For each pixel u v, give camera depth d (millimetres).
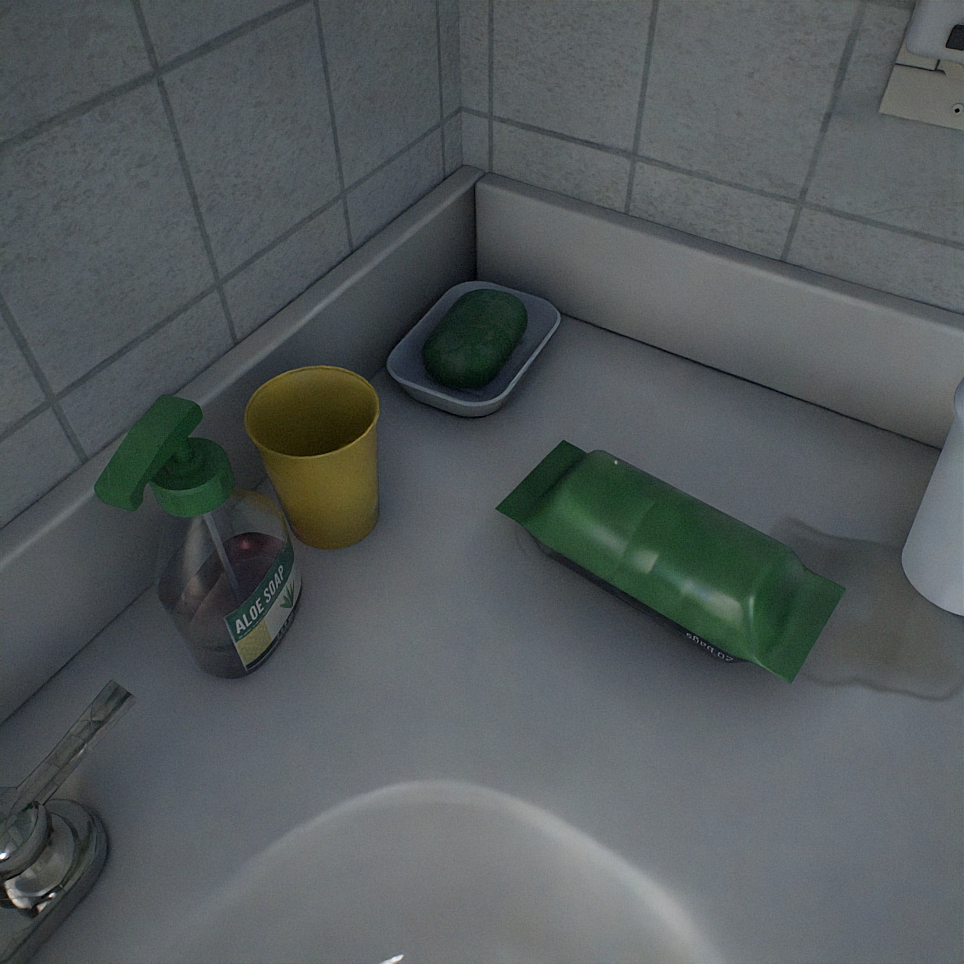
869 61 440
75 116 349
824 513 505
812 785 397
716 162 516
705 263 540
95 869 365
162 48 371
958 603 450
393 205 564
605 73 517
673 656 442
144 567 459
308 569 479
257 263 474
